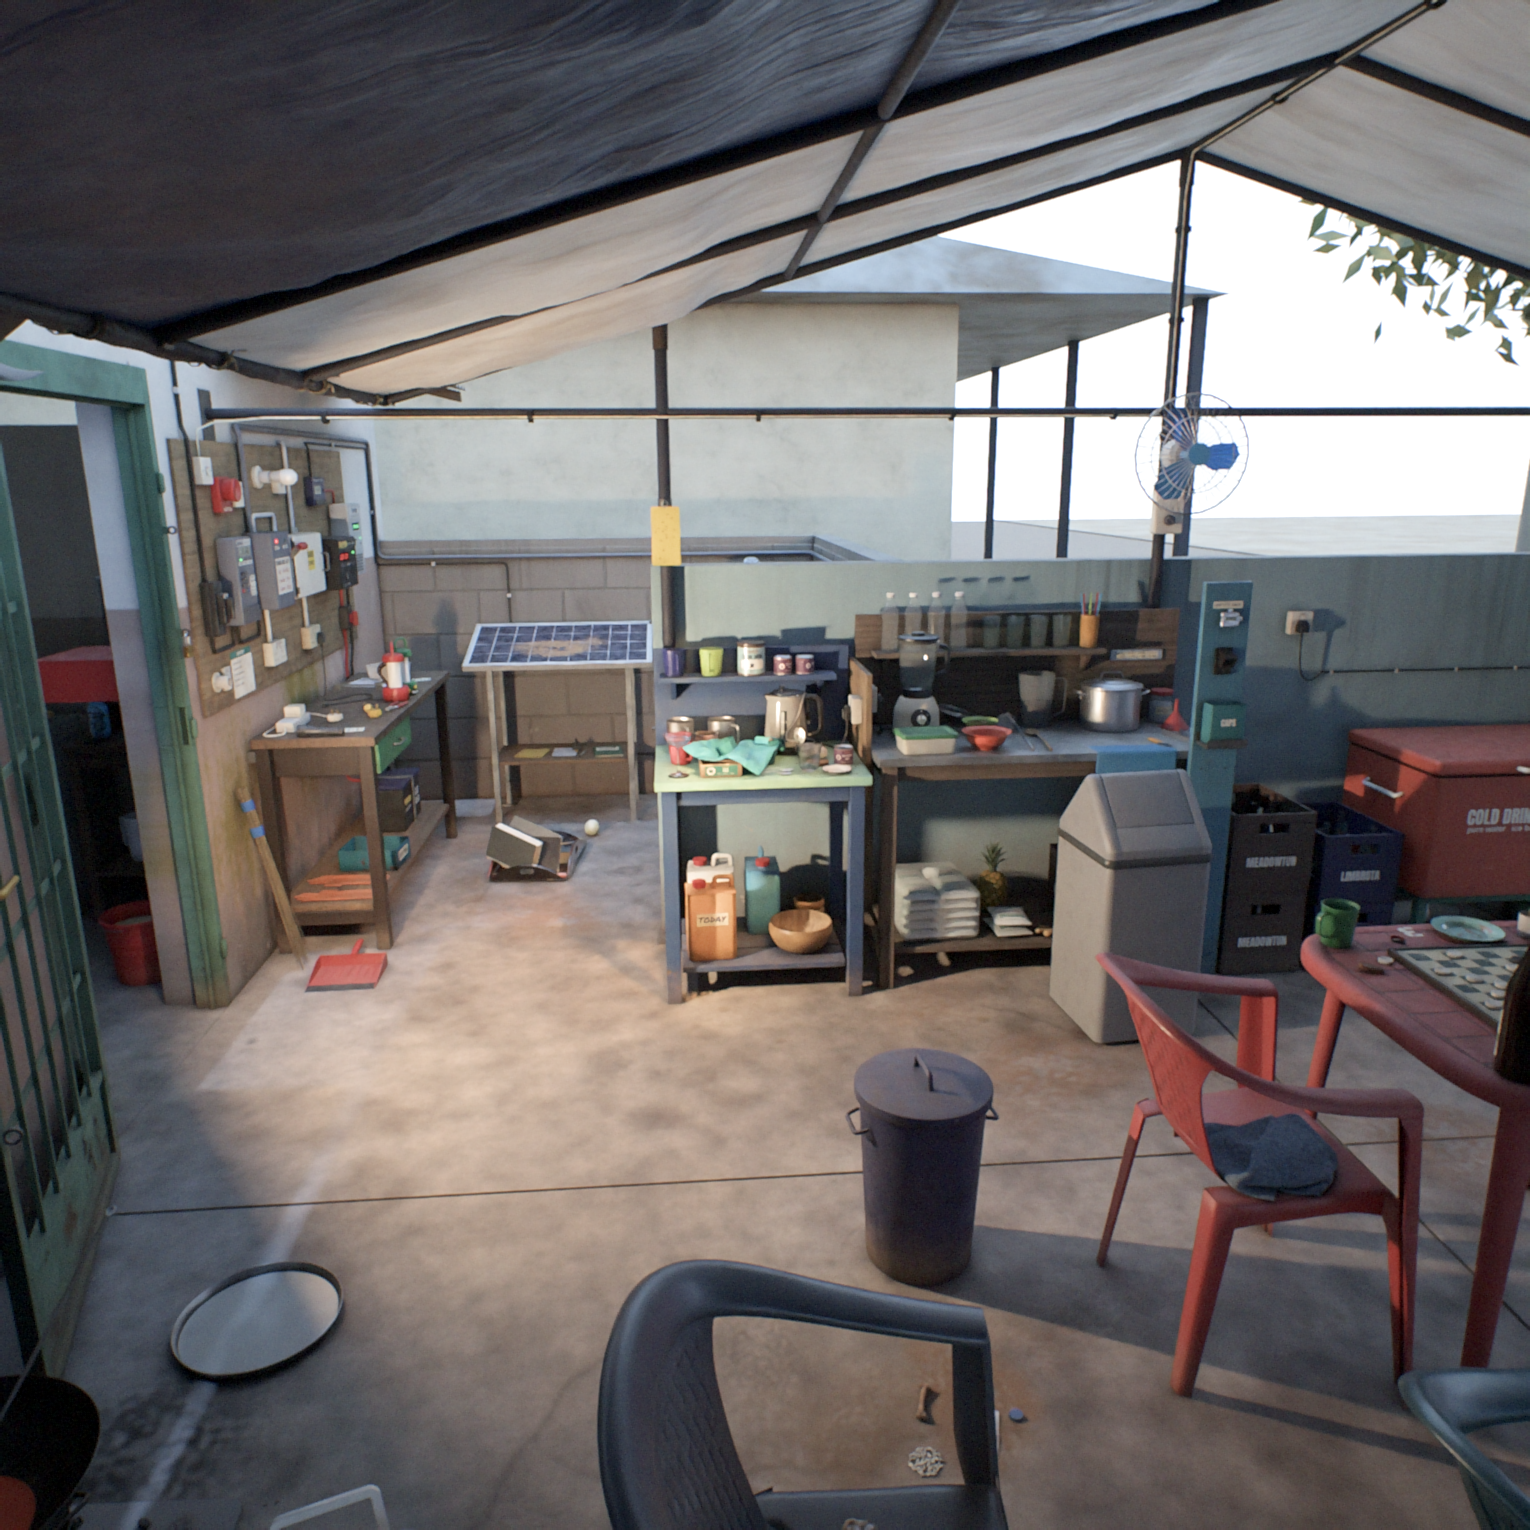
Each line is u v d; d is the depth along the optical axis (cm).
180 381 367.6
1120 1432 214.7
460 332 300.8
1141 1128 247.1
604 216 225.5
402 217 158.0
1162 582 433.4
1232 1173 220.7
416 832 521.8
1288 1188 218.7
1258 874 399.9
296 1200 285.8
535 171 165.1
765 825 444.3
